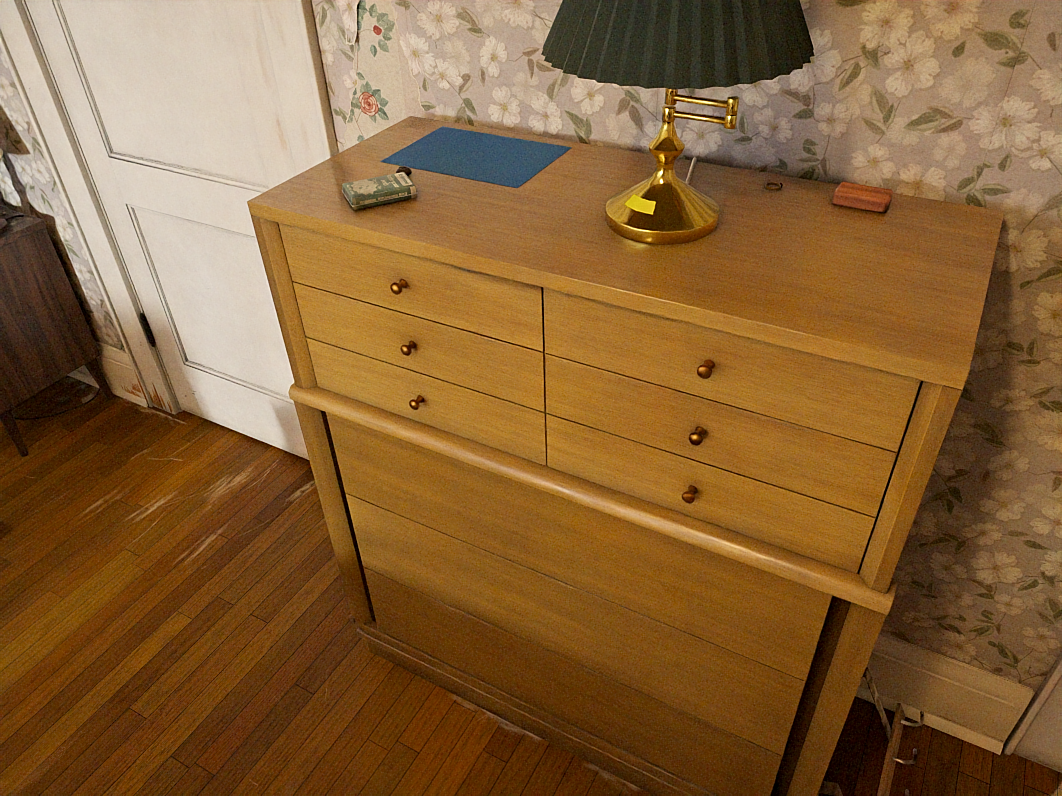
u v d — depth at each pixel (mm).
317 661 1843
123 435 2521
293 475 2345
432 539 1440
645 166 1224
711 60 821
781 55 845
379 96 1506
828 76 1109
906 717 1684
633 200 1038
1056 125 1011
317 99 1547
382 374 1268
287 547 2123
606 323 991
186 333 2339
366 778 1621
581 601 1320
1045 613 1417
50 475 2383
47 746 1701
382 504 1458
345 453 1424
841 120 1132
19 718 1755
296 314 1288
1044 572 1372
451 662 1670
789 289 921
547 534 1264
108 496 2303
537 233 1057
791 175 1209
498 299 1057
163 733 1715
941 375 800
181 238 2090
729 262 976
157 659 1862
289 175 1745
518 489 1237
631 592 1241
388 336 1209
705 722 1337
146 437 2509
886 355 817
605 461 1128
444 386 1210
